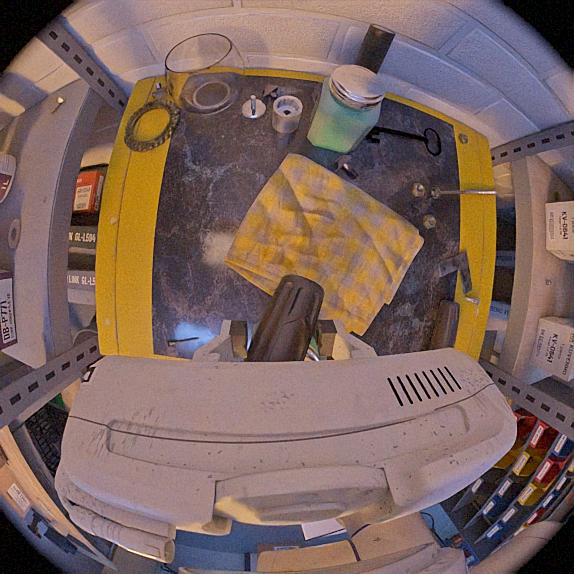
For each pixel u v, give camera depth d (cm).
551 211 24.0
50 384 20.1
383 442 7.6
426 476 5.1
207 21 14.7
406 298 30.8
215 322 29.2
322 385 9.8
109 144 45.1
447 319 28.9
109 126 36.7
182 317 28.8
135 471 5.6
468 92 20.4
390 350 31.6
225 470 6.6
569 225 20.0
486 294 32.2
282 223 27.5
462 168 29.2
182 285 28.3
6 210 18.3
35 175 18.6
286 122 24.0
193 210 27.3
